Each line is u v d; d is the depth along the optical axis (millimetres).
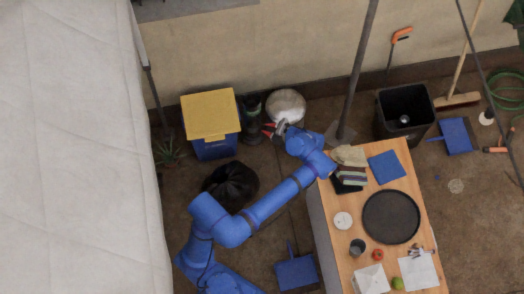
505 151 4990
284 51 4443
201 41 4149
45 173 2654
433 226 4837
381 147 4091
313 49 4488
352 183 3959
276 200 3359
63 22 2901
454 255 4770
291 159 5003
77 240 2598
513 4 4421
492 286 4700
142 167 2807
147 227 2719
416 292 3814
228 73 4572
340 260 3874
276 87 4881
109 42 2960
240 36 4179
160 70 4373
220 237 3226
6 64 2731
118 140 2815
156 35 4000
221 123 4528
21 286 2434
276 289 4700
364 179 3994
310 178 3467
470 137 5044
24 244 2510
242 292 3954
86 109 2814
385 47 4643
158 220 2746
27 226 2544
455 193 4912
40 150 2680
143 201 2754
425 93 4681
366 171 4043
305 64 4655
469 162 4988
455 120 5090
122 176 2764
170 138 5056
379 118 4614
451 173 4962
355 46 4555
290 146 3536
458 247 4788
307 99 5131
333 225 3939
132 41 3024
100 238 2635
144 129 2872
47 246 2543
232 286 3706
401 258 3875
